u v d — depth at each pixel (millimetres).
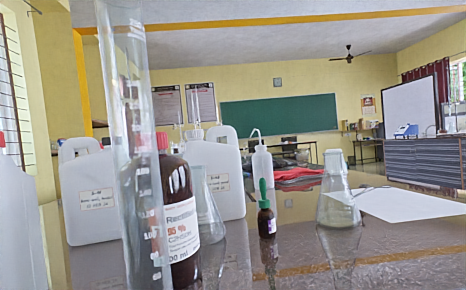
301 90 7992
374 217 520
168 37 5458
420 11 4295
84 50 4822
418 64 7456
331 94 8063
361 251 380
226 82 7779
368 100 8190
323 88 8052
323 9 4031
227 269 366
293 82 7962
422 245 381
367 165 7565
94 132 4882
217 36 5649
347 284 301
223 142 6543
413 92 5047
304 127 8017
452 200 584
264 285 316
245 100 7828
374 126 7996
